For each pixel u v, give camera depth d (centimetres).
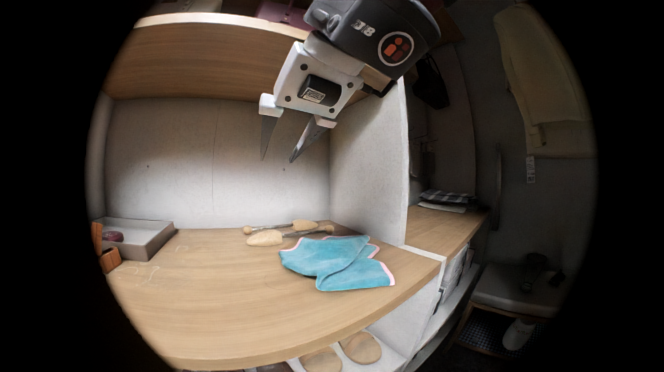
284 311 13.2
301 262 22.3
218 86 28.4
